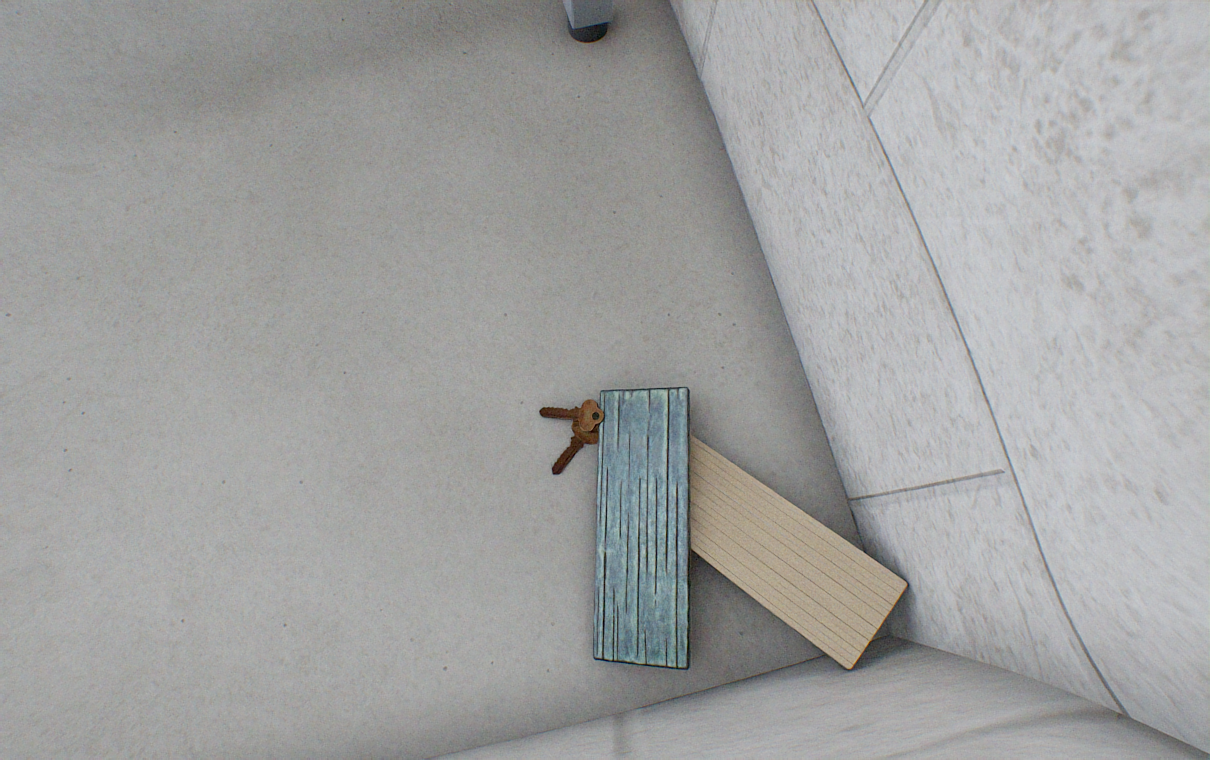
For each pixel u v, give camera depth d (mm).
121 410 494
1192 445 195
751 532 435
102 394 497
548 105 559
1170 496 205
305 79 570
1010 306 253
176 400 496
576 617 454
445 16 586
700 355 501
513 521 471
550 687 443
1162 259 188
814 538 424
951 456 323
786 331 506
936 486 344
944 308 300
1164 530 210
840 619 401
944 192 277
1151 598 223
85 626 454
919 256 309
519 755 391
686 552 430
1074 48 200
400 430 488
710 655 447
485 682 444
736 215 531
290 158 549
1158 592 220
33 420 492
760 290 514
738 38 454
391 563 464
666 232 528
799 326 481
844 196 368
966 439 306
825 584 411
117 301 517
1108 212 199
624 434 463
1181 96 180
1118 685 249
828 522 469
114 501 476
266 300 516
